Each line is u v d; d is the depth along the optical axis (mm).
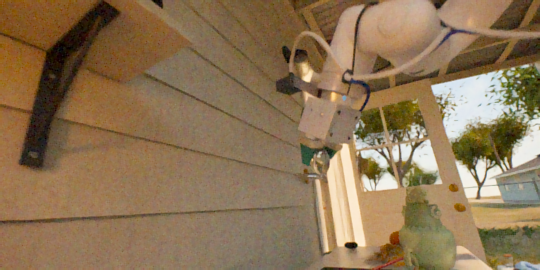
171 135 535
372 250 928
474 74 2587
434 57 306
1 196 284
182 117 581
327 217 2537
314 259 1122
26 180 308
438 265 440
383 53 299
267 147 946
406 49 275
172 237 487
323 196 2606
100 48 355
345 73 331
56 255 321
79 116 377
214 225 601
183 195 530
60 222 335
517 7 1794
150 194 460
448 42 312
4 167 293
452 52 324
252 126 883
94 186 378
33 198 310
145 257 427
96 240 368
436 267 443
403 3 266
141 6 290
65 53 351
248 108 876
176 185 521
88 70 410
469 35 311
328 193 2615
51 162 337
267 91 1058
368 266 702
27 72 333
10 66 317
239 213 705
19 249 291
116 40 342
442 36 270
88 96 398
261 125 931
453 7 322
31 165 307
